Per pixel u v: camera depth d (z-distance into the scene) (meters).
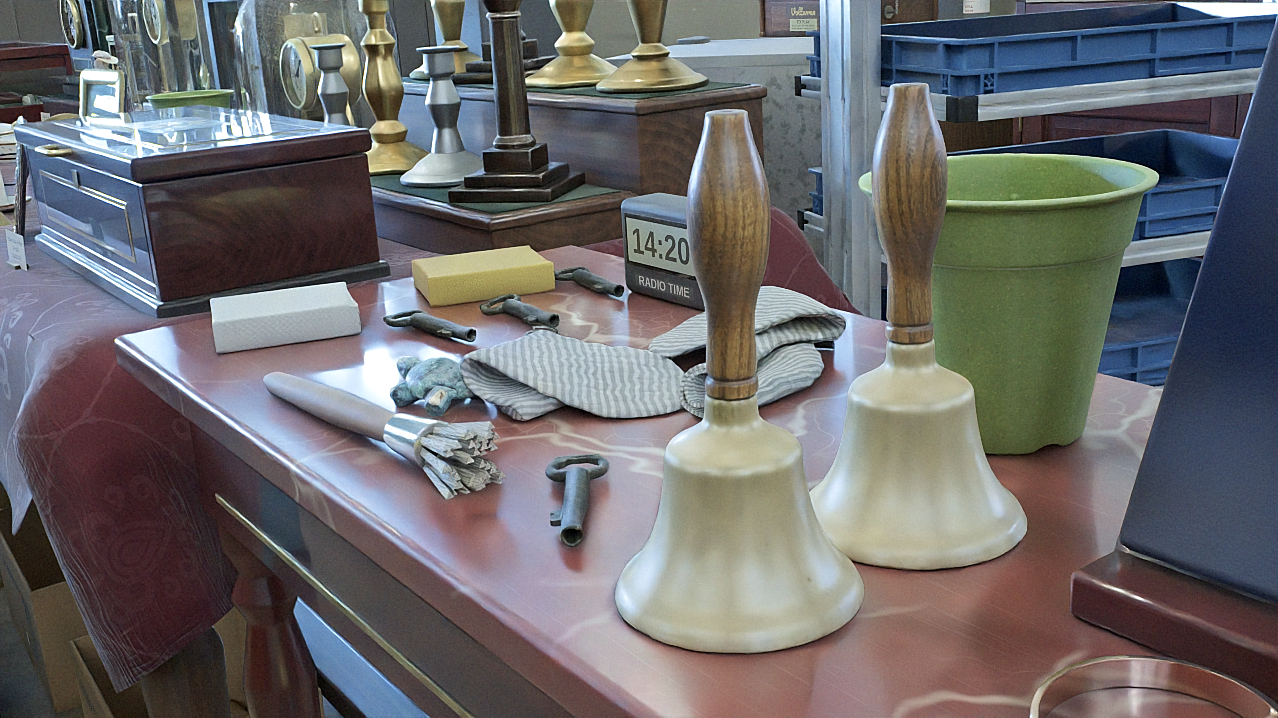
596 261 0.928
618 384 0.619
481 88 1.368
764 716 0.355
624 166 1.176
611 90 1.202
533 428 0.592
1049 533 0.455
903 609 0.408
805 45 2.283
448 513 0.503
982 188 0.578
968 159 0.577
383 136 1.354
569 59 1.316
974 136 3.168
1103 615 0.386
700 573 0.396
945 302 0.506
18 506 1.040
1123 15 1.834
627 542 0.468
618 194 1.148
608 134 1.186
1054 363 0.506
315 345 0.753
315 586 0.668
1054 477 0.502
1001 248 0.483
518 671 0.419
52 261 1.230
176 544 0.889
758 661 0.383
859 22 1.473
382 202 1.235
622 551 0.461
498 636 0.426
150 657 0.891
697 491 0.395
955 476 0.441
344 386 0.672
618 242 1.151
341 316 0.763
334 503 0.531
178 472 0.911
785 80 2.124
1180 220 1.500
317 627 1.732
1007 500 0.457
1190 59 1.445
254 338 0.749
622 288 0.819
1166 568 0.390
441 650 0.549
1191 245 1.498
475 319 0.789
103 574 0.883
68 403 0.871
